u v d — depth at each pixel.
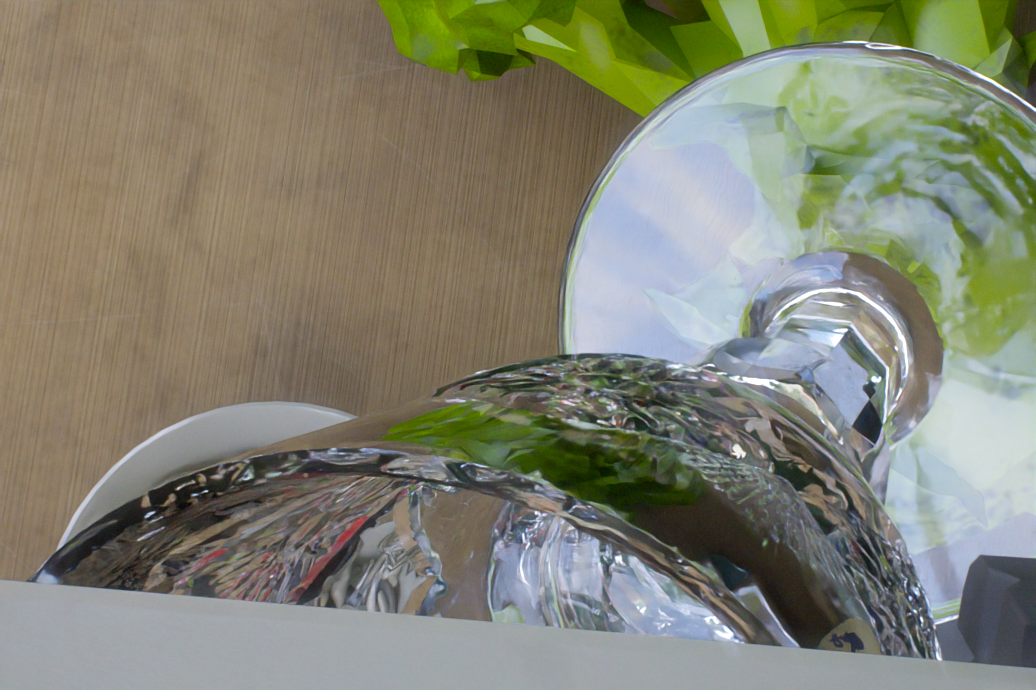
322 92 0.510
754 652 0.136
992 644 0.184
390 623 0.134
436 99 0.512
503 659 0.130
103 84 0.505
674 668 0.132
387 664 0.128
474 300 0.505
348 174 0.507
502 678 0.128
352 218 0.505
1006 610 0.178
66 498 0.488
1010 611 0.177
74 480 0.489
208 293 0.499
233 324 0.498
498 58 0.475
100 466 0.490
